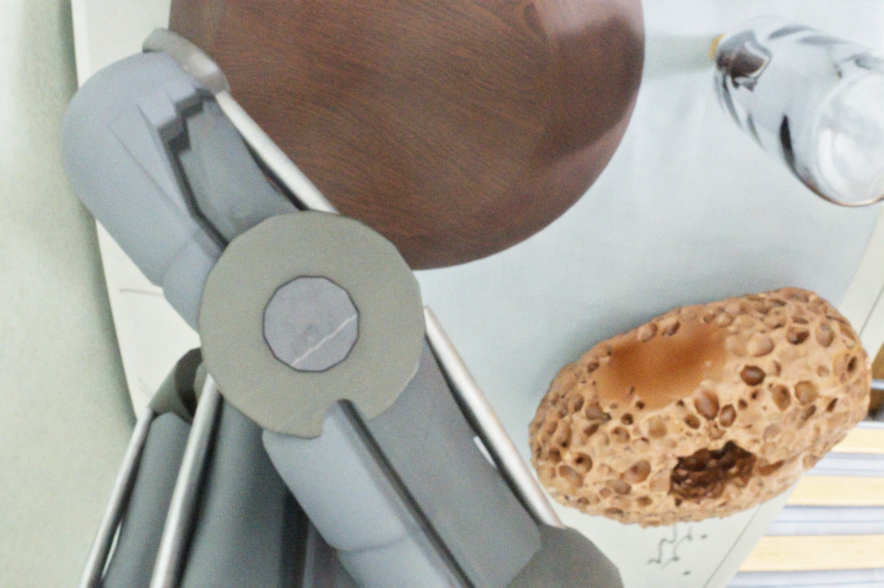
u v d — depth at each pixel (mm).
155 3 212
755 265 256
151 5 213
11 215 224
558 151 189
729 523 350
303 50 172
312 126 184
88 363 304
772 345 213
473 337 285
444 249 214
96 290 305
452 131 182
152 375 313
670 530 354
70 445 289
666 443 223
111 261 276
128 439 359
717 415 210
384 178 192
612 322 275
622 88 196
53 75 236
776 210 241
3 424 231
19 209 229
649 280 263
